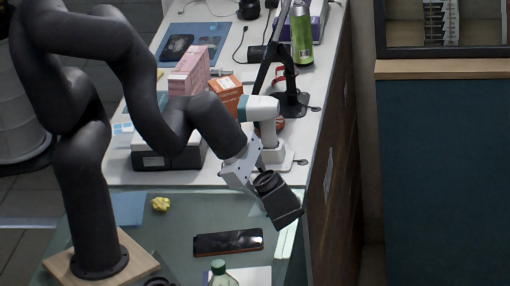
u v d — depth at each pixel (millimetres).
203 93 2412
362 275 3985
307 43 3228
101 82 5316
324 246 3076
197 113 2377
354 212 3768
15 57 2282
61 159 2352
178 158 2835
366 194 4042
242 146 2436
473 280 3733
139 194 2768
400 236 3682
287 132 2975
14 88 4589
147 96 2347
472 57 3444
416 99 3441
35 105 2314
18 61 2279
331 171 3230
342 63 3504
